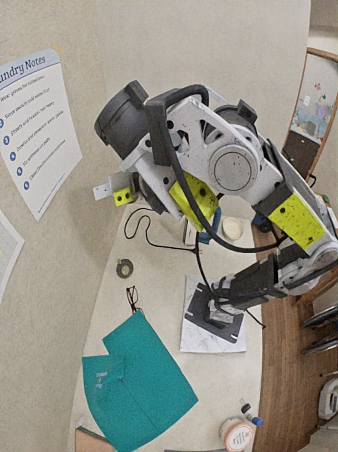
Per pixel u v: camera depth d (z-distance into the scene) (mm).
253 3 179
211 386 373
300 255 182
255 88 365
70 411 284
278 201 118
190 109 99
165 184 164
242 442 191
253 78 346
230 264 623
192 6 238
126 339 470
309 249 143
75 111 333
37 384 195
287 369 879
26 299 226
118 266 625
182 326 487
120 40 329
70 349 365
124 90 127
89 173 458
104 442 229
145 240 700
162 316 521
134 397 354
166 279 600
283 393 749
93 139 448
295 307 1216
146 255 659
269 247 238
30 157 223
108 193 276
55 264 331
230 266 618
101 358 425
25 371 173
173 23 284
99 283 581
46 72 197
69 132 329
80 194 425
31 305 238
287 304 1255
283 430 499
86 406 315
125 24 291
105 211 600
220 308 344
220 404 331
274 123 419
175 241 695
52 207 312
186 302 533
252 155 104
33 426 117
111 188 258
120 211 755
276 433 510
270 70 307
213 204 170
